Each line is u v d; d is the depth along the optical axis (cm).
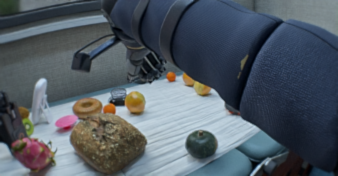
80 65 25.4
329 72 7.6
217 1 13.4
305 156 8.3
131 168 38.9
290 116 8.1
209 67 12.7
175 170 38.4
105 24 79.3
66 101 69.6
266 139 46.4
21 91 65.8
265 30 10.2
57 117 57.6
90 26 76.0
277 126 8.9
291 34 9.1
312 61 8.0
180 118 57.6
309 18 95.5
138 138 40.9
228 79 11.5
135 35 18.9
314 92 7.5
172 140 48.0
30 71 66.3
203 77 14.1
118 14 20.8
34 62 66.5
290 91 8.1
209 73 13.0
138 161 41.0
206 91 69.4
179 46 14.4
